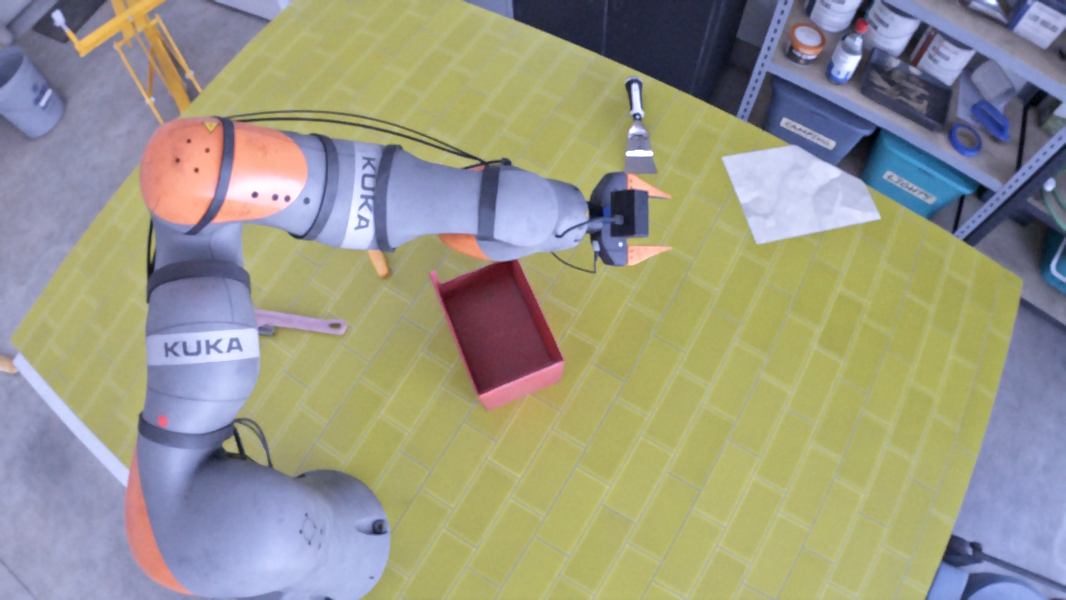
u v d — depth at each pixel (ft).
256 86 4.595
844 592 3.201
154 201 2.000
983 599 5.123
